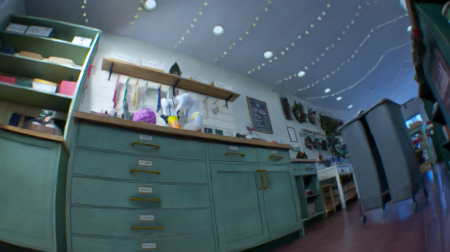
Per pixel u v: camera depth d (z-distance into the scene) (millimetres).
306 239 1307
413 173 885
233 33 2412
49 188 831
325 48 2736
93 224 712
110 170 887
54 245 690
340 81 3625
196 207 1066
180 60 2550
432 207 615
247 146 1517
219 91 2473
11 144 754
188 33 2330
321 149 3752
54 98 1203
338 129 1501
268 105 3251
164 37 2327
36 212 715
